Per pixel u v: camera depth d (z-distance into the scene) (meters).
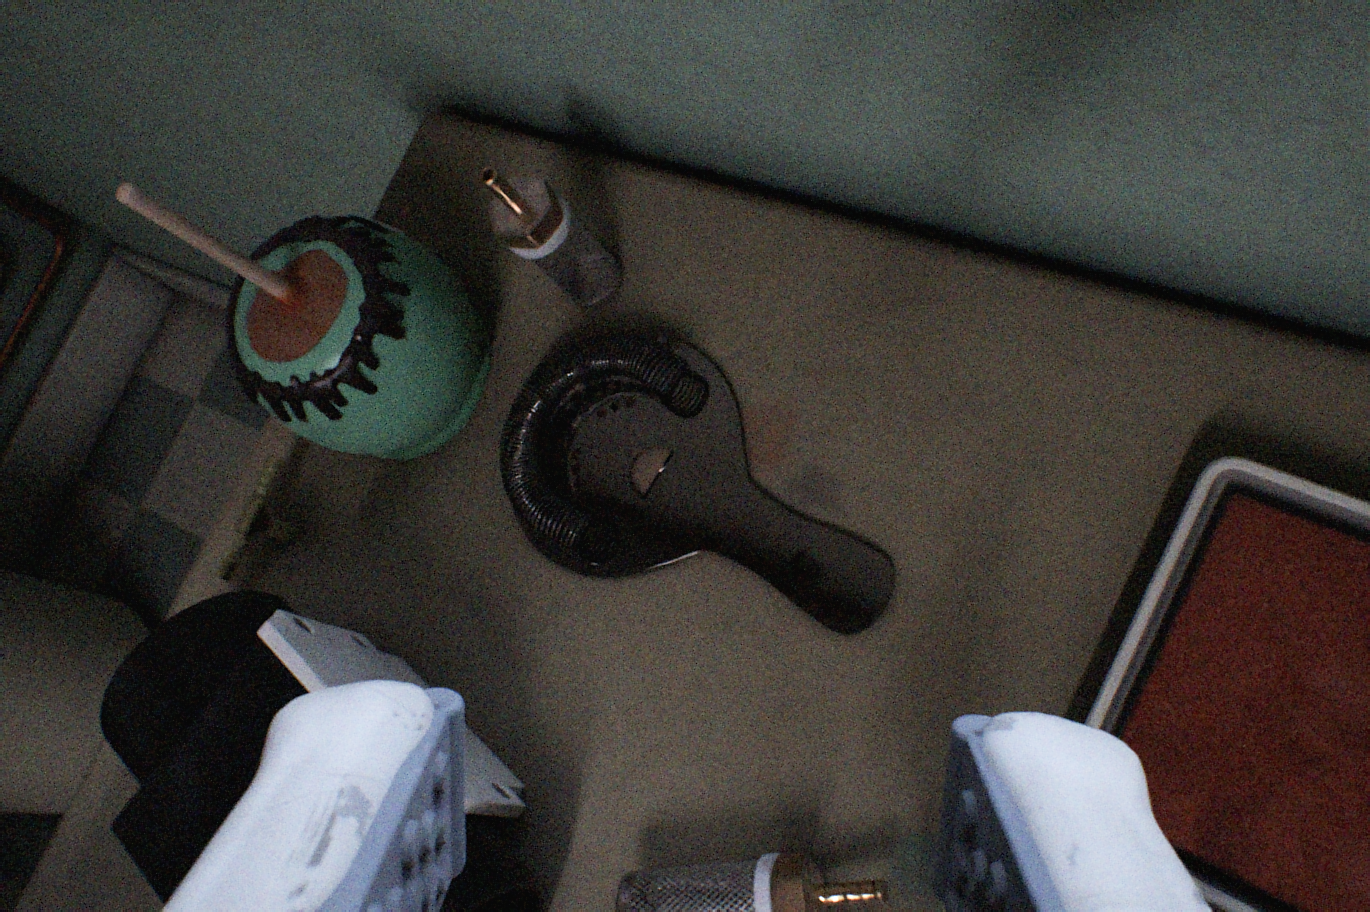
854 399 0.441
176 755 0.402
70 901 0.496
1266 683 0.353
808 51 0.379
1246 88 0.302
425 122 0.557
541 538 0.466
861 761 0.401
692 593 0.440
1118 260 0.422
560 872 0.426
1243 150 0.328
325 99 0.646
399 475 0.502
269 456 0.491
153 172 1.074
